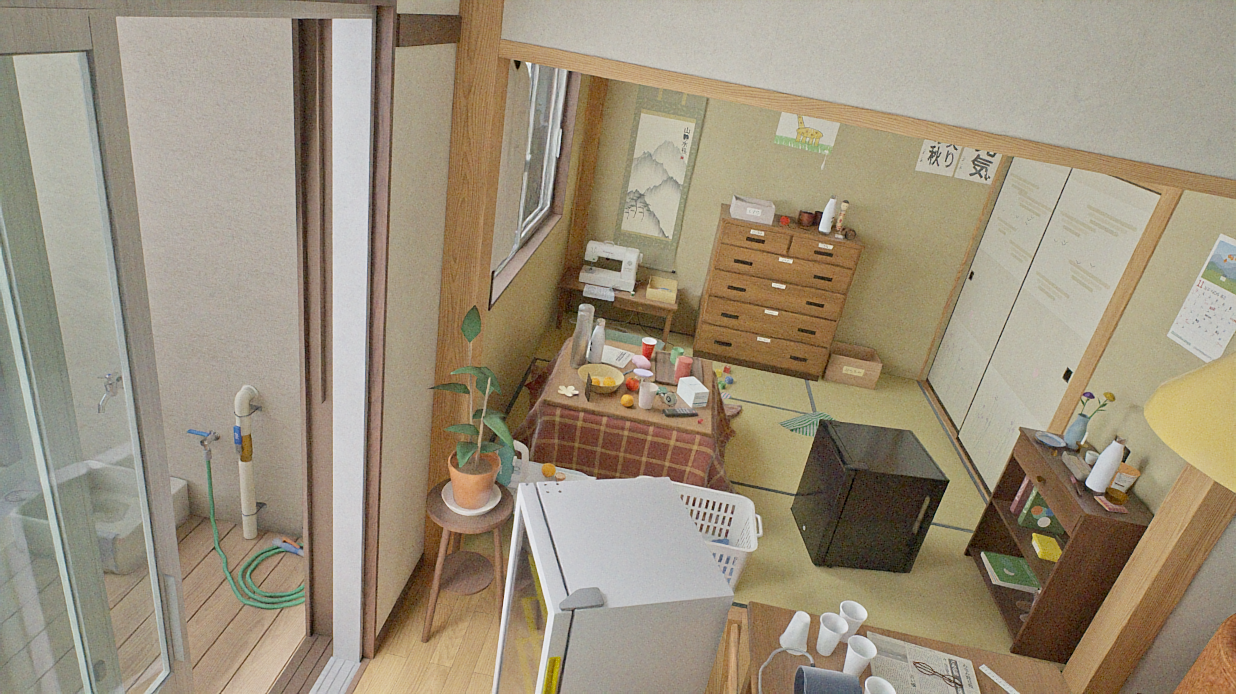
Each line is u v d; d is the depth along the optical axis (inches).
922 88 78.17
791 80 79.22
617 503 79.63
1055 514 113.15
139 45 85.08
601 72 80.64
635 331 207.79
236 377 102.62
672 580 70.28
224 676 90.16
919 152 185.59
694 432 133.28
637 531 75.96
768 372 198.27
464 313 94.37
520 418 155.57
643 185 196.19
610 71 80.50
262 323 98.60
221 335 100.06
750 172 192.04
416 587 108.36
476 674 96.63
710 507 127.22
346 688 91.40
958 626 120.91
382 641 98.63
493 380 87.61
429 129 78.08
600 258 206.11
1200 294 108.26
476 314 90.63
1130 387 119.75
